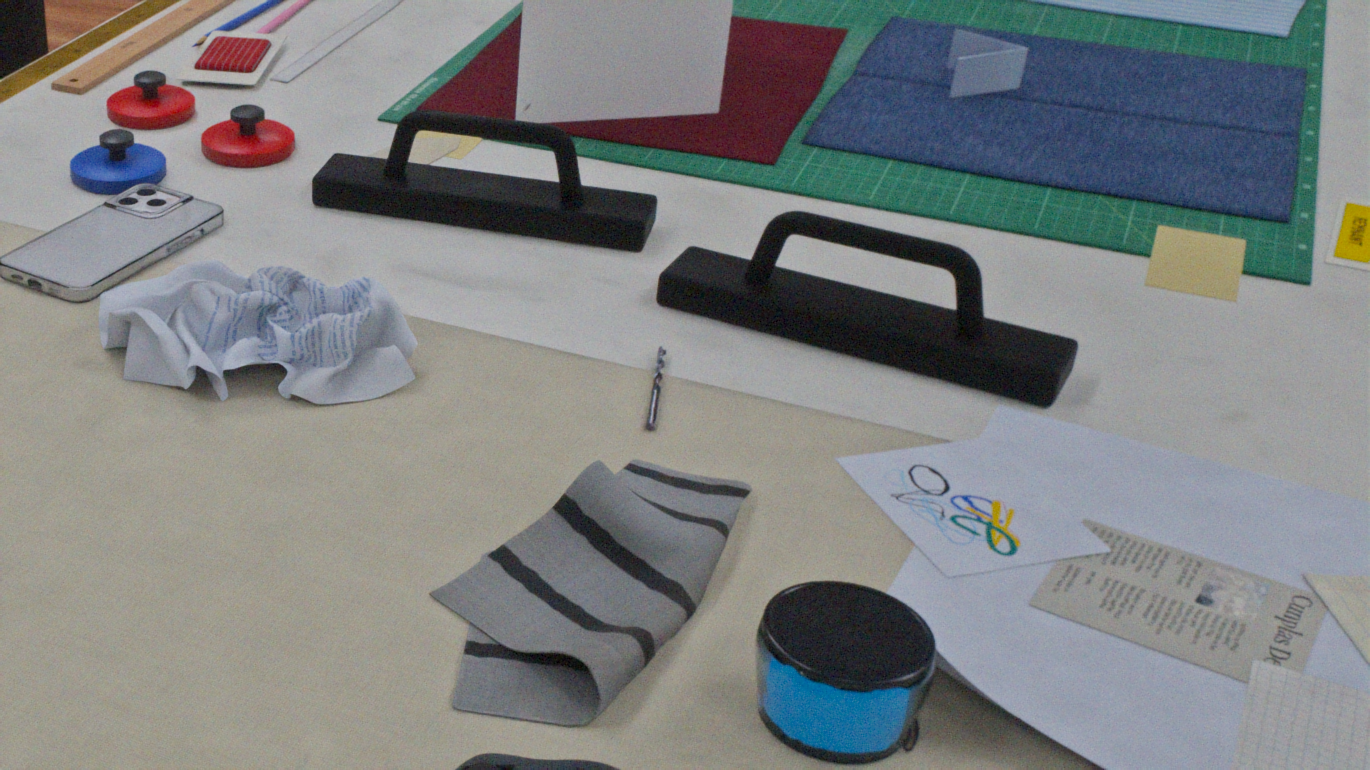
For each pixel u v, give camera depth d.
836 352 0.961
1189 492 0.830
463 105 1.288
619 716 0.709
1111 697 0.707
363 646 0.753
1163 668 0.721
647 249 1.080
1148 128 1.204
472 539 0.818
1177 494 0.829
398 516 0.837
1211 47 1.341
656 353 0.967
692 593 0.764
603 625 0.753
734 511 0.814
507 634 0.753
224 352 0.973
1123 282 1.020
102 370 0.970
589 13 1.213
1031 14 1.421
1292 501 0.822
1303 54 1.322
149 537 0.829
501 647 0.747
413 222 1.126
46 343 0.999
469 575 0.788
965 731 0.694
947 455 0.864
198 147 1.248
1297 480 0.839
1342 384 0.913
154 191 1.154
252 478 0.870
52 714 0.722
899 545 0.802
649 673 0.731
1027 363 0.901
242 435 0.906
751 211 1.122
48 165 1.229
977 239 1.076
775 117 1.247
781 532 0.815
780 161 1.183
